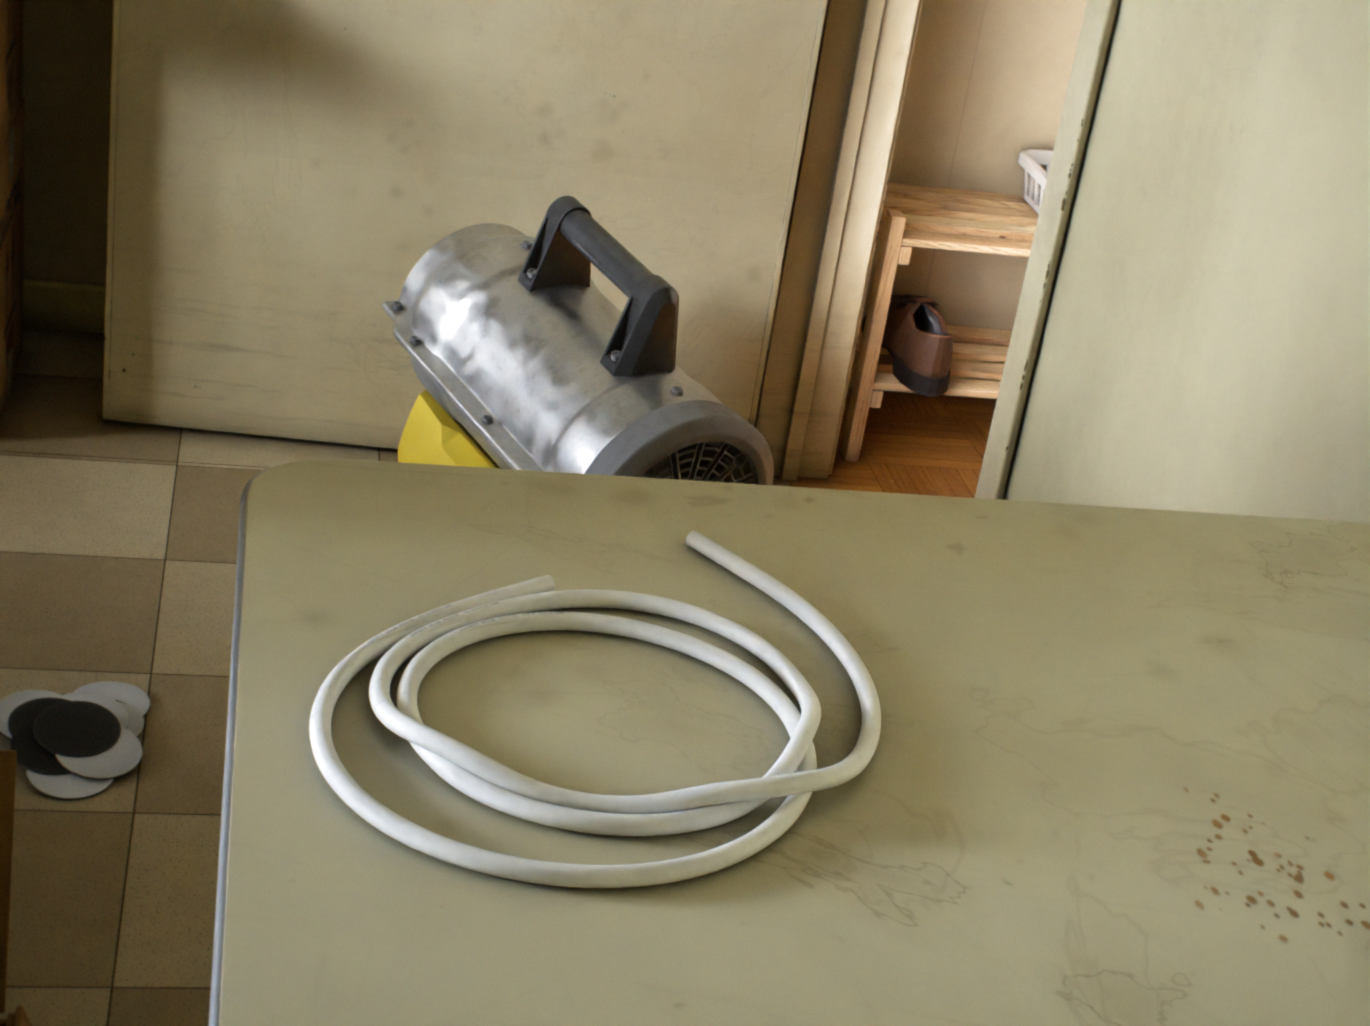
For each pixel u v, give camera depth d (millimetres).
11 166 2592
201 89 2499
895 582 934
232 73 2494
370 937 656
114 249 2576
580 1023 635
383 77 2512
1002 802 783
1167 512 1050
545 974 653
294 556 871
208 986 1749
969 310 3164
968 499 1027
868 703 819
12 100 2575
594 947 669
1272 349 1408
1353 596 994
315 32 2481
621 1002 646
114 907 1823
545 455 2221
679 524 953
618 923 682
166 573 2360
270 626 817
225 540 2450
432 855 696
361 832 705
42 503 2464
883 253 2807
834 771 762
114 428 2673
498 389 2288
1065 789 798
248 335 2641
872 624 895
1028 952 702
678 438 2148
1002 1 2955
